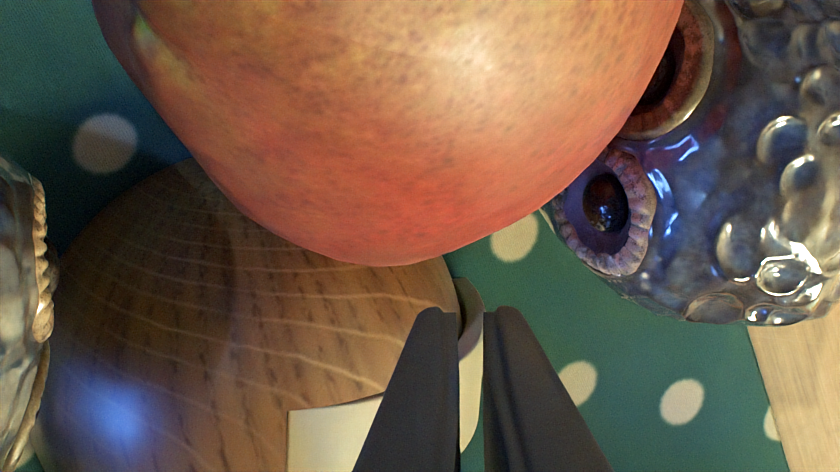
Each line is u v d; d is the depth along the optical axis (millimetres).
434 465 111
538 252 409
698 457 459
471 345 367
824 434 478
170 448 337
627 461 449
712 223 322
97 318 341
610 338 429
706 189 321
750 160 317
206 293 336
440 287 366
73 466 351
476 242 400
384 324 346
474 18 239
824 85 320
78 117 347
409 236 283
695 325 439
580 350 426
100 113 348
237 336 334
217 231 341
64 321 347
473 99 250
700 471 461
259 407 335
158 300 337
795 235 325
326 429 341
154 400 335
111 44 279
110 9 263
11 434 287
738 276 326
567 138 272
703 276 328
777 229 323
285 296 337
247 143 259
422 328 131
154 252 341
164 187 351
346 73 240
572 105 264
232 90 248
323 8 231
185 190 349
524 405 119
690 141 319
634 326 430
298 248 342
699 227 322
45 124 344
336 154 256
